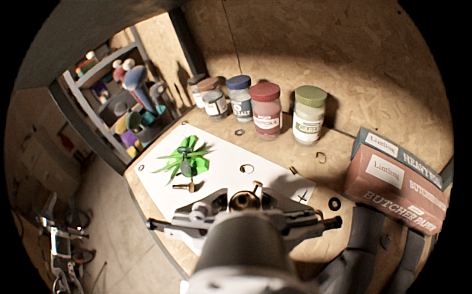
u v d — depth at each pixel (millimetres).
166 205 273
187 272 177
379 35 87
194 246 92
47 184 1228
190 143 368
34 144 854
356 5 77
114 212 1397
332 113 292
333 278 102
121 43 778
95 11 63
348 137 263
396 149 146
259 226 72
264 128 293
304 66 262
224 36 328
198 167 308
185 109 882
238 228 70
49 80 100
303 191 224
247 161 297
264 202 168
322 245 157
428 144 85
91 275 757
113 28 170
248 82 298
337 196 197
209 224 106
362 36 118
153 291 735
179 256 199
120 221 1291
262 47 293
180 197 279
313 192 218
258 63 339
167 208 268
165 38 469
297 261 155
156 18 387
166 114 643
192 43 386
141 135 593
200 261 53
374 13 61
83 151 2433
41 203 1086
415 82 71
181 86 700
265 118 271
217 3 243
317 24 167
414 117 108
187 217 115
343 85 224
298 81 302
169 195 288
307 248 163
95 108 2400
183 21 320
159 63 662
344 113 266
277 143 308
